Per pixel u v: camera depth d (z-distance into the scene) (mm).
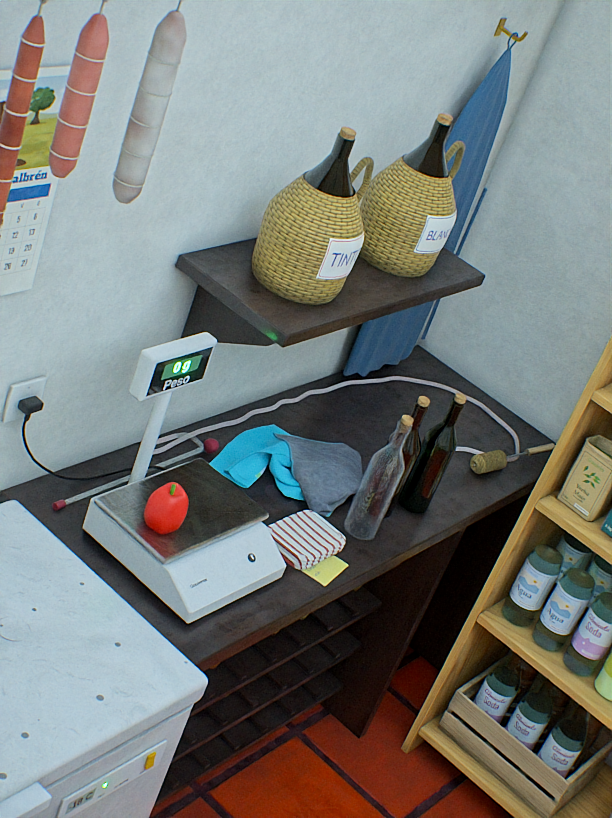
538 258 3568
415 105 3129
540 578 3385
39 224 2407
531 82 3467
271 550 2800
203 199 2737
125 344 2822
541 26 3352
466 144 3300
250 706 3300
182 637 2604
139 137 2030
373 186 2979
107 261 2623
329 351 3501
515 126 3522
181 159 2613
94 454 2970
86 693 2330
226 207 2810
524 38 3174
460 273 3128
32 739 2213
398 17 2878
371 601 3533
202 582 2650
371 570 2960
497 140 3522
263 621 2713
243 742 3409
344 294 2862
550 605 3387
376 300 2886
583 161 3429
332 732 3694
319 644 3554
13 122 1829
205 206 2755
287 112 2779
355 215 2726
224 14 2467
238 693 3315
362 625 3606
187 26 2413
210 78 2540
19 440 2741
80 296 2623
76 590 2525
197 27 2434
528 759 3518
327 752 3629
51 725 2249
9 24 2113
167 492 2633
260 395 3365
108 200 2523
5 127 1834
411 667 4009
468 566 3882
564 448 3201
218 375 3165
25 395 2657
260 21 2553
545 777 3498
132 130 2029
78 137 1924
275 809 3417
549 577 3383
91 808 2398
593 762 3556
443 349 3815
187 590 2620
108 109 2385
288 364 3381
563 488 3292
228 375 3198
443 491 3293
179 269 2784
